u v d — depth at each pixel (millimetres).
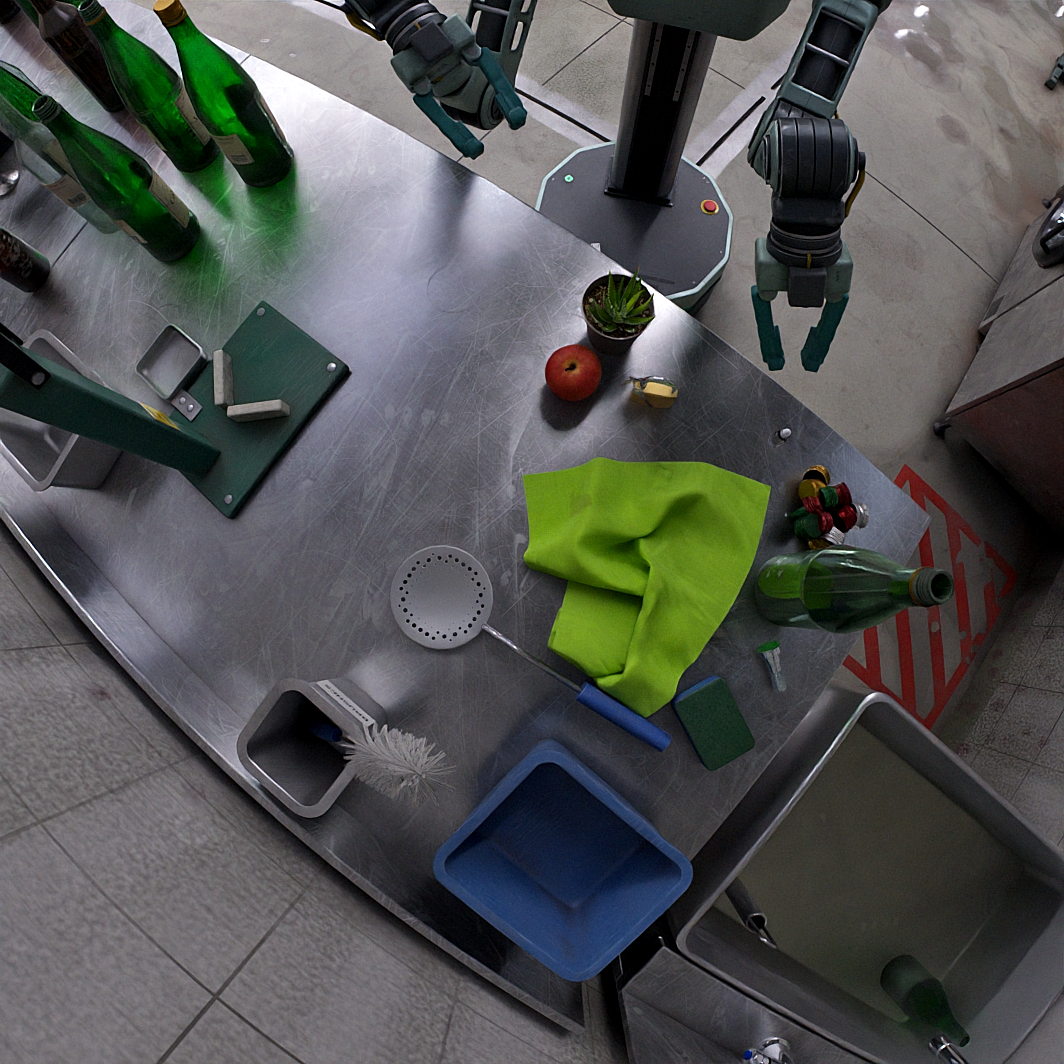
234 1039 329
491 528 704
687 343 723
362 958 512
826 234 450
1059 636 1305
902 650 1557
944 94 1727
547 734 685
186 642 693
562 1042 573
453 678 690
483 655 692
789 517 689
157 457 590
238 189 747
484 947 599
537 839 670
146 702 623
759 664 690
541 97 1707
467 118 757
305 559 702
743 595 697
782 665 690
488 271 732
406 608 686
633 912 562
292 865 572
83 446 632
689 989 673
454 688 689
